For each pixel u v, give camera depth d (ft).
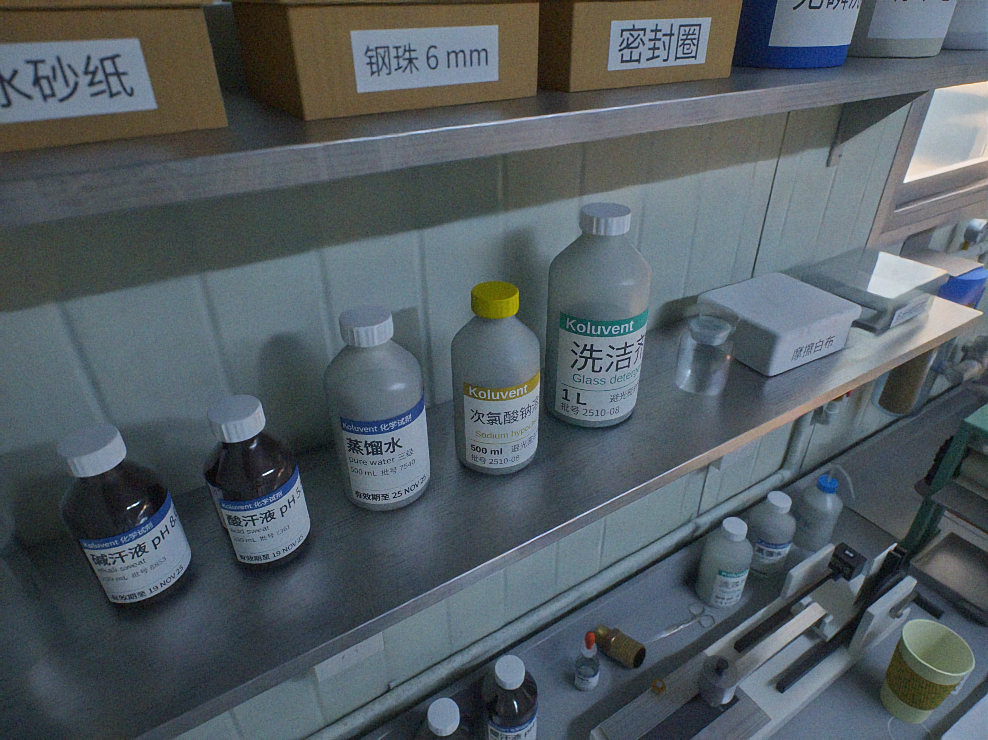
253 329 1.738
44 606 1.500
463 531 1.701
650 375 2.380
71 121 0.890
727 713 2.947
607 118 1.179
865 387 4.320
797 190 2.844
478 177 1.910
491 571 1.635
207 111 0.987
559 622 3.289
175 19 0.912
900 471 4.692
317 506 1.785
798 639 3.324
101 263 1.464
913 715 3.044
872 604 3.110
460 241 1.979
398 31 1.072
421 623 2.767
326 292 1.810
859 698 3.197
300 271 1.736
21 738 1.235
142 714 1.275
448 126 1.016
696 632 3.529
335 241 1.753
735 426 2.101
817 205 2.987
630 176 2.249
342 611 1.484
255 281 1.681
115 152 0.862
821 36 1.657
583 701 3.191
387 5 1.045
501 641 3.058
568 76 1.314
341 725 2.692
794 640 3.162
